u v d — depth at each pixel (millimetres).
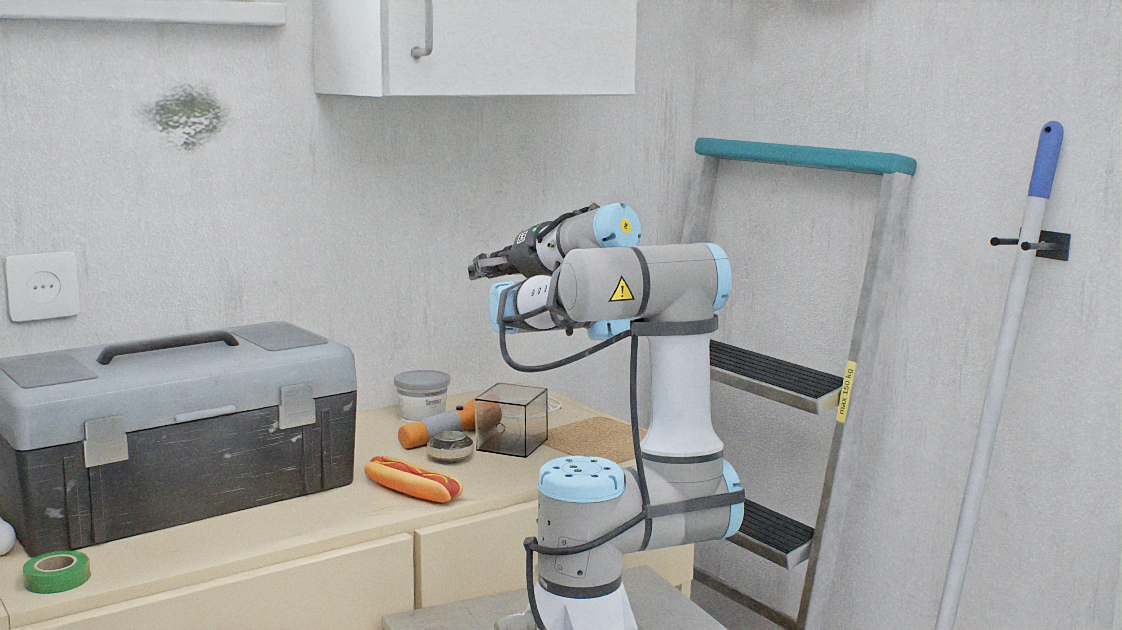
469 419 1619
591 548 1143
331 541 1272
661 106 1975
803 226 1836
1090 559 1488
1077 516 1497
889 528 1760
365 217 1688
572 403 1791
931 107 1611
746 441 2003
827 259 1802
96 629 1116
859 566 1819
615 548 1169
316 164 1629
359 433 1633
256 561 1224
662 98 1973
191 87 1508
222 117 1538
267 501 1361
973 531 1495
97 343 1497
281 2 1557
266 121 1575
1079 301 1461
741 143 1851
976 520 1494
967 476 1632
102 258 1481
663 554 1553
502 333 1289
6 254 1414
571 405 1781
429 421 1580
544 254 1462
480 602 1325
